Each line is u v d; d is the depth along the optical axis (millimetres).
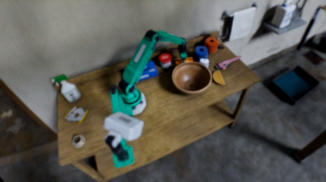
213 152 1815
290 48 2779
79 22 1155
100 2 1135
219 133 1960
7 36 995
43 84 1315
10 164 1688
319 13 2515
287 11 1752
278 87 2260
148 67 1440
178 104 1259
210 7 1550
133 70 1070
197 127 1821
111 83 1418
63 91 1209
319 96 2211
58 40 1165
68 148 1048
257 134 1923
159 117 1193
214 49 1578
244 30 1815
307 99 2195
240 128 1988
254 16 1882
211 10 1576
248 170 1662
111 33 1306
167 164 1749
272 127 1967
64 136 1105
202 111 1950
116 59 1471
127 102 1159
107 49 1376
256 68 2631
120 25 1297
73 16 1114
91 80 1444
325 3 2416
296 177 1561
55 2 1015
